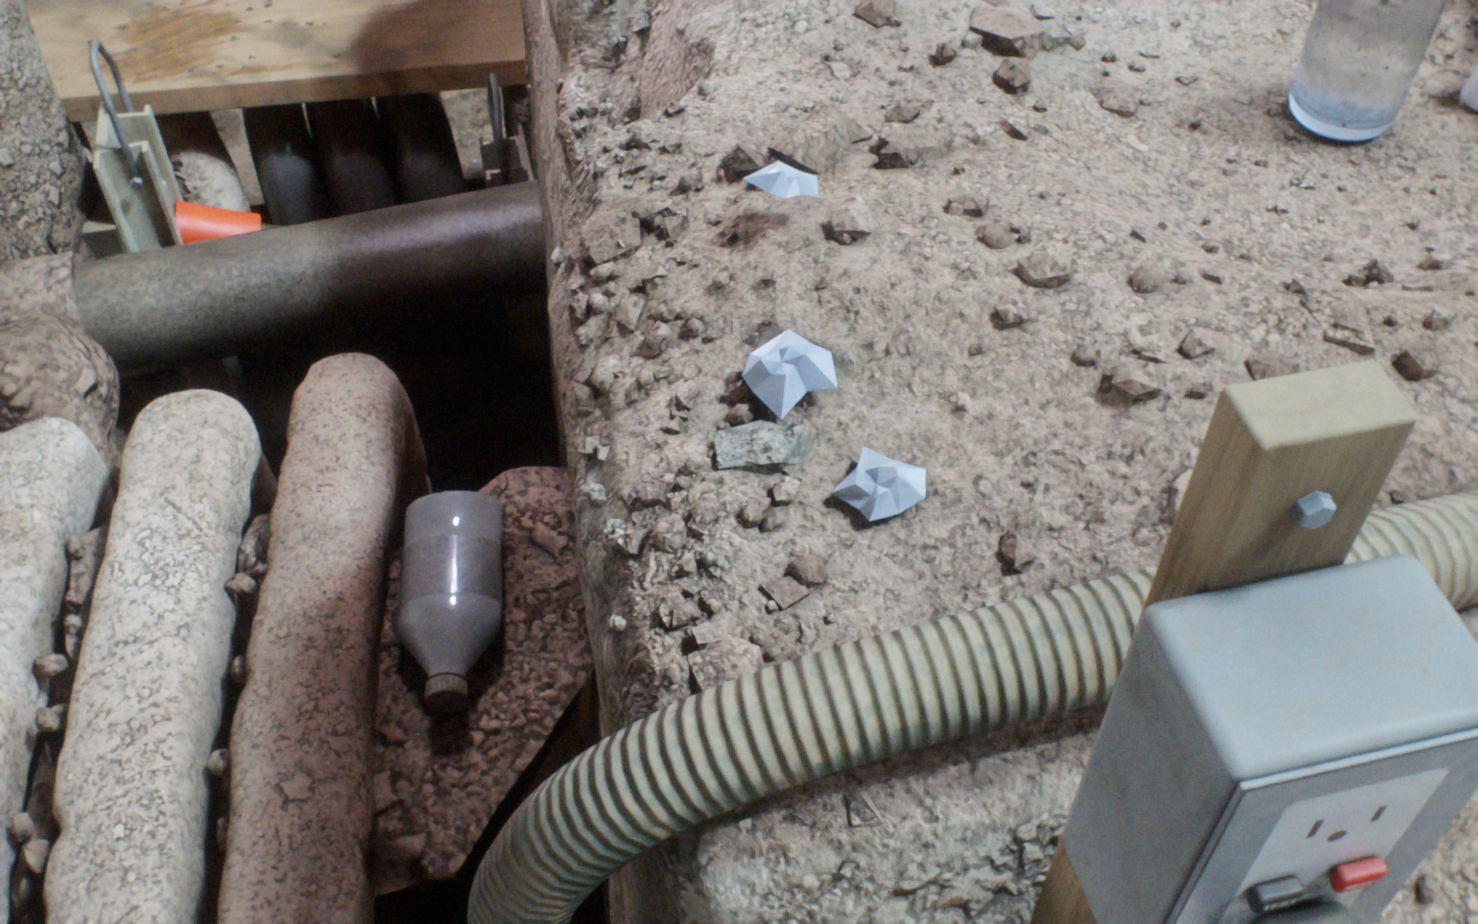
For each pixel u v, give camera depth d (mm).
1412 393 645
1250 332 664
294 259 1552
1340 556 358
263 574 1289
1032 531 640
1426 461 623
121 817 1069
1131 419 650
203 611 1208
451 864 1109
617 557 684
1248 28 964
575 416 778
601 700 763
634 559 678
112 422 1514
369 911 1086
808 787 582
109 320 1510
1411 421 322
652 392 736
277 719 1125
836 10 938
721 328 738
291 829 1068
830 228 746
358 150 1904
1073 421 660
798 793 582
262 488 1482
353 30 1850
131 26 1855
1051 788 582
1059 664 540
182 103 1780
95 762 1101
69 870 1050
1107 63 934
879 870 573
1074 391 667
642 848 567
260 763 1102
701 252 776
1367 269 765
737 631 632
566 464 1505
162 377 1840
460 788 1152
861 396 695
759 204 787
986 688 539
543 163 1392
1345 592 351
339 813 1082
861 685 540
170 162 1864
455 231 1588
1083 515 639
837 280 719
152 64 1796
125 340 1520
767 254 747
